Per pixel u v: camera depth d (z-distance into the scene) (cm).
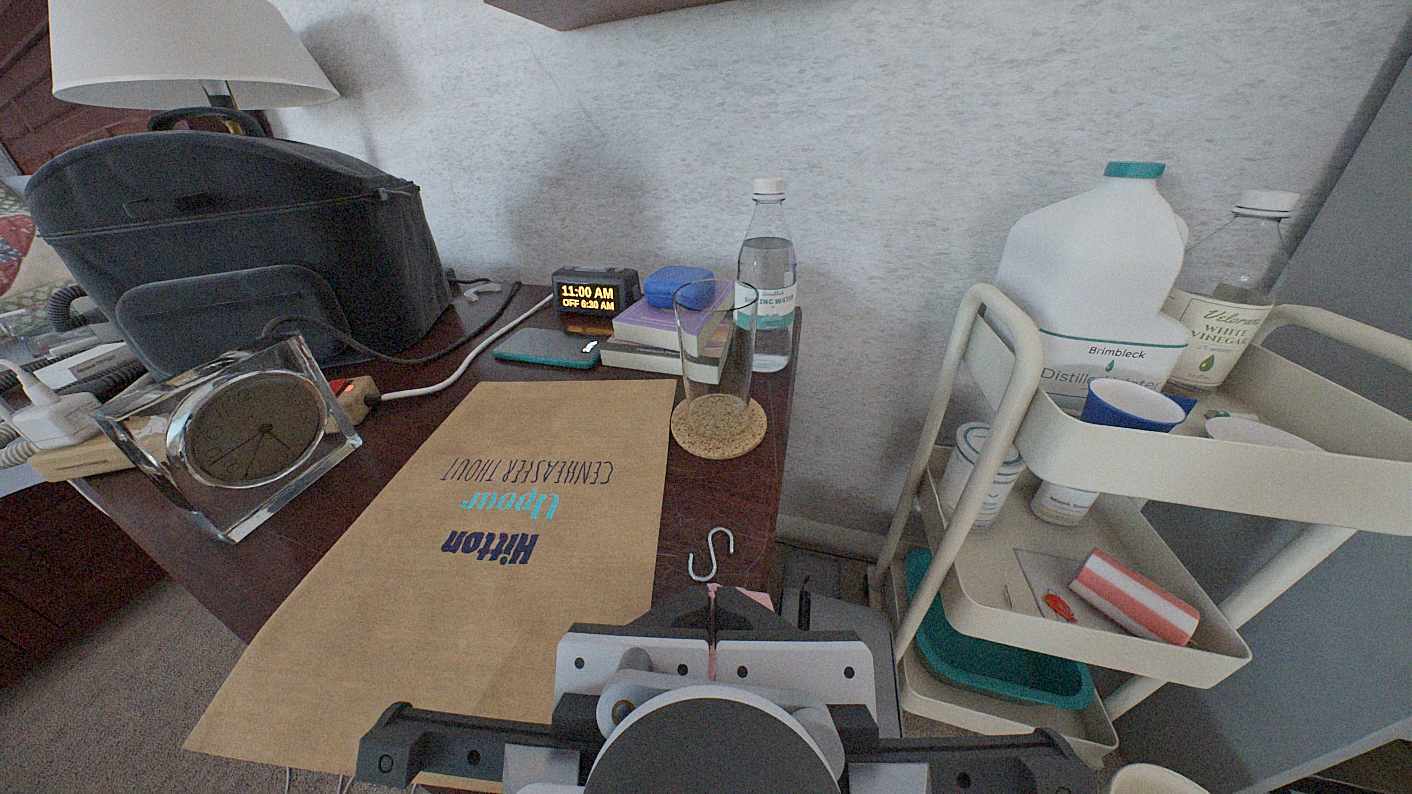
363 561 22.3
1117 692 45.8
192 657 69.2
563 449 31.4
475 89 68.4
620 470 29.2
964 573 48.5
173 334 36.5
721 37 52.6
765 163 58.5
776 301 36.6
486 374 43.0
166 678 65.6
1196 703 43.8
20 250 62.5
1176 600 37.0
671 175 64.1
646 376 41.4
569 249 77.5
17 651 59.0
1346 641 31.3
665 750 5.8
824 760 6.6
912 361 64.5
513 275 85.8
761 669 9.1
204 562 22.1
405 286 49.1
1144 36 38.3
